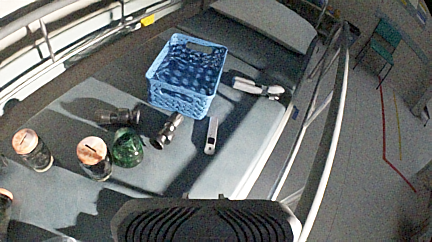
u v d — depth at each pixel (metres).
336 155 1.535
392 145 1.669
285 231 0.083
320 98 1.914
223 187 0.555
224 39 0.962
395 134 1.772
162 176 0.560
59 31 0.704
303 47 0.930
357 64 2.288
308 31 0.980
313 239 1.144
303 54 0.939
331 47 0.881
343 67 0.468
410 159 1.583
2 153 0.544
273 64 0.892
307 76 1.061
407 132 1.831
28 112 0.790
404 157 1.591
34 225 0.449
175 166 0.579
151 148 0.604
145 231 0.092
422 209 1.073
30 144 0.443
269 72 0.864
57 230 0.451
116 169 0.559
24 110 0.768
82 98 0.687
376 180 1.414
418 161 1.578
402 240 1.051
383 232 1.133
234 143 0.637
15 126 0.766
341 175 1.428
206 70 0.806
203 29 0.997
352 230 1.168
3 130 0.723
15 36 0.572
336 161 1.501
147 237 0.093
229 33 1.001
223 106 0.717
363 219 1.213
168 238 0.091
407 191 1.346
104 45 0.906
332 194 1.333
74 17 0.719
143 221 0.093
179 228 0.090
